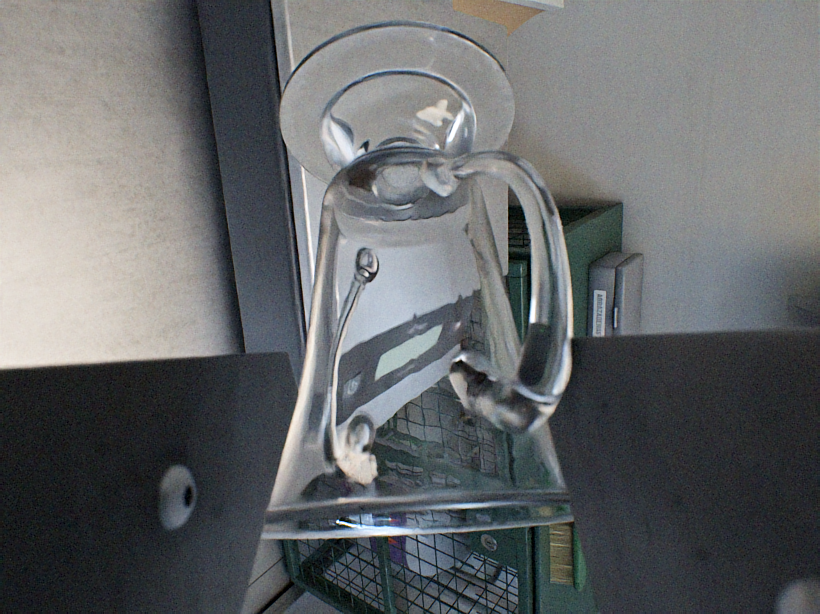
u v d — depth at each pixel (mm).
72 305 274
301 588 1681
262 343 340
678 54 1072
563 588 1191
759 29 987
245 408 77
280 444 92
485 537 1095
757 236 1084
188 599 57
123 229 290
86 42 265
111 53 275
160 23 293
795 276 1066
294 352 323
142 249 300
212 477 65
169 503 53
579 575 1069
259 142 296
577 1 1152
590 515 69
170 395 56
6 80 242
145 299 304
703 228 1137
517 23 1094
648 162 1162
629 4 1097
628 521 55
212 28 296
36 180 255
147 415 51
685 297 1199
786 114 1000
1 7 237
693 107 1084
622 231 1237
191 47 309
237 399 74
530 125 1291
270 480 86
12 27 241
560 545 1069
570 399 77
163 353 317
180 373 58
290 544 1598
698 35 1044
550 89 1239
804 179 1012
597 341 62
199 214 325
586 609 1371
